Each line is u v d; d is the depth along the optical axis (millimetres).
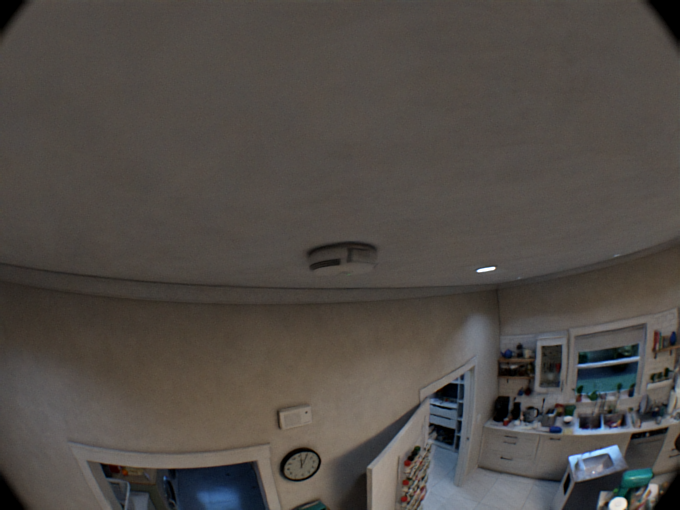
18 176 63
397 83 99
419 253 529
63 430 325
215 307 1020
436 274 995
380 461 888
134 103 80
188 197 202
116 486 711
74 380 489
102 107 70
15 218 109
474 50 69
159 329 838
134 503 651
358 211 275
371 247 451
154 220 242
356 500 1088
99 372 595
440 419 3100
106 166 121
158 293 849
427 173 192
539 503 821
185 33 53
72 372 495
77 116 64
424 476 1290
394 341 1612
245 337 1068
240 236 338
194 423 794
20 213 109
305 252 463
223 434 853
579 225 328
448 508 1446
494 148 146
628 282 1264
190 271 613
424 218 305
